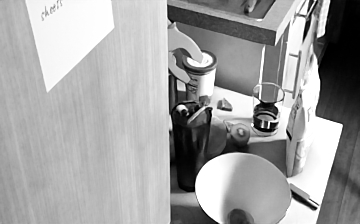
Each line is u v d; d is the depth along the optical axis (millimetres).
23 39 333
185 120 911
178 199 974
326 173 1040
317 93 995
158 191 638
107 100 458
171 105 1185
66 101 396
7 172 348
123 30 457
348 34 3205
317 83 984
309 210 957
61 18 365
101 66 434
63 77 385
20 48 332
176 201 970
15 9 320
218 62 1296
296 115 959
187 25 1287
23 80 342
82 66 406
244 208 944
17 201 366
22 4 325
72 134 415
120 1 441
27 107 352
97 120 449
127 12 457
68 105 400
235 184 950
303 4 1640
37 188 386
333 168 2188
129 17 462
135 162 549
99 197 486
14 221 369
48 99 373
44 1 344
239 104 1236
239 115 1199
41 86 362
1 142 336
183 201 970
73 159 425
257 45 1215
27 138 360
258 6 1276
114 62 454
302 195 976
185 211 949
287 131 1017
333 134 1145
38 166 380
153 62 535
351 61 2932
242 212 938
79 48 396
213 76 1185
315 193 993
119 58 462
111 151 488
